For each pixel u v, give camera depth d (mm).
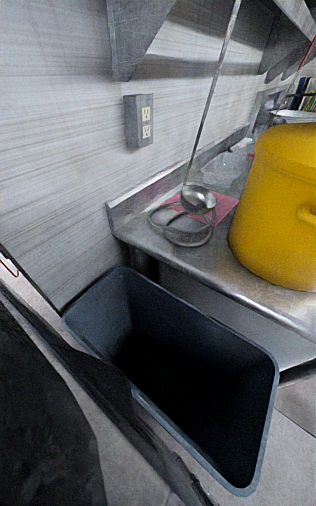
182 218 647
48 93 319
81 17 312
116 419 159
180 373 939
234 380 604
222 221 634
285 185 321
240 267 486
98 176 482
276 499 749
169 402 963
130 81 439
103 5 330
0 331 158
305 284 408
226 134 1105
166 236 561
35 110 315
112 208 540
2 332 159
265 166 352
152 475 117
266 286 443
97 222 552
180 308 581
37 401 132
